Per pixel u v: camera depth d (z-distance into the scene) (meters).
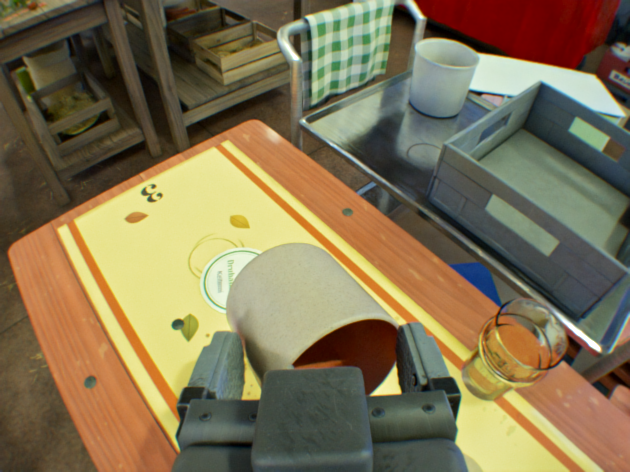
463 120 0.775
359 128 0.747
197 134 1.968
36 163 1.443
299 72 0.677
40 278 0.510
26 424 1.053
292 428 0.100
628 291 0.512
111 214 0.588
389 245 0.556
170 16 2.241
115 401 0.409
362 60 0.826
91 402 0.407
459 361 0.446
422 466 0.106
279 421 0.102
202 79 1.943
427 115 0.782
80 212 0.591
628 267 0.402
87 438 0.380
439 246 0.948
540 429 0.389
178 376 0.432
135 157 1.856
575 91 1.674
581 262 0.443
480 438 0.388
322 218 0.587
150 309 0.486
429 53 0.778
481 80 1.669
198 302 0.494
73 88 1.827
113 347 0.456
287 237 0.563
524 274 0.537
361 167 0.668
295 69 0.670
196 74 1.978
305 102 0.852
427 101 0.757
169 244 0.552
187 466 0.111
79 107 1.713
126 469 0.363
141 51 2.184
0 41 1.090
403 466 0.107
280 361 0.176
